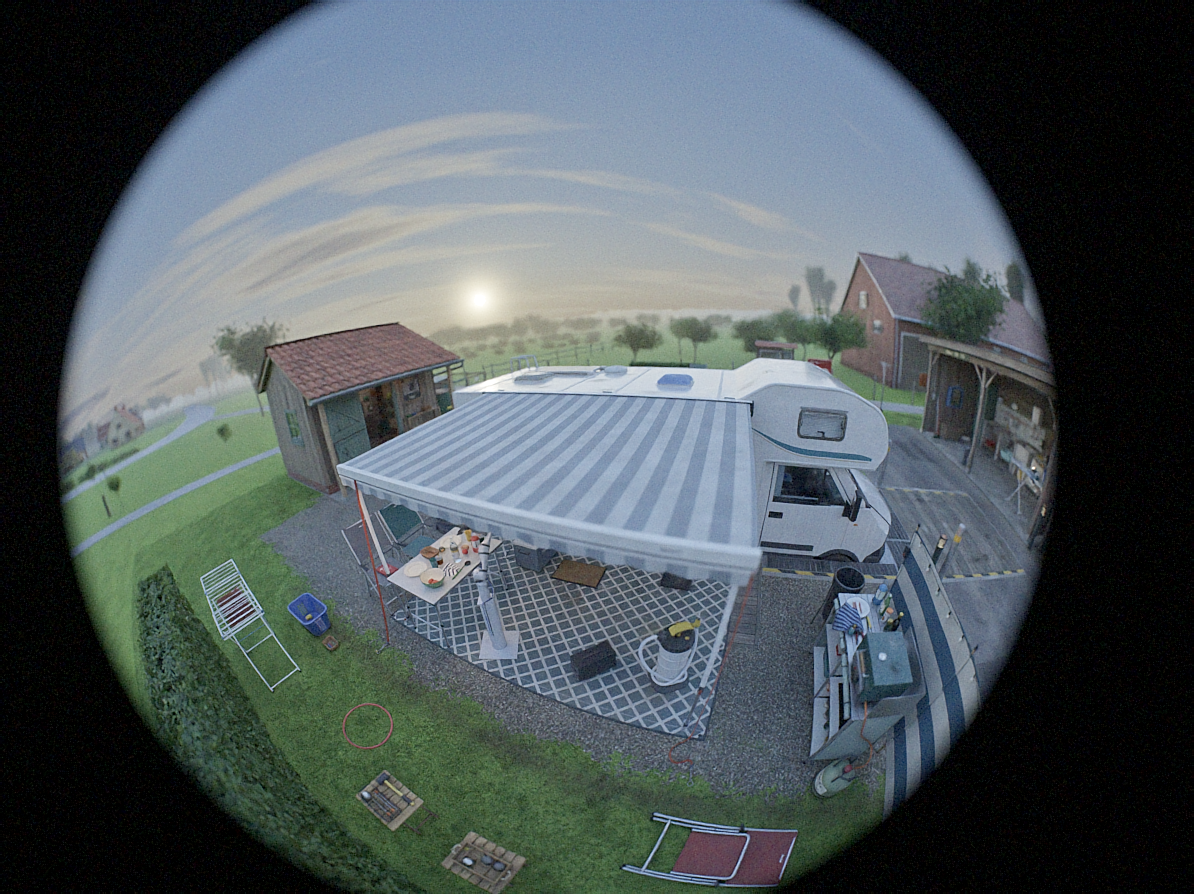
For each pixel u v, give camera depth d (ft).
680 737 6.420
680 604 11.178
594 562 14.080
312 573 13.458
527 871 3.163
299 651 8.951
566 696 8.206
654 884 2.520
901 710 2.919
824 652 7.048
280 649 8.795
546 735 7.003
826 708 5.442
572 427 10.965
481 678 8.909
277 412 23.030
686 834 3.696
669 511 6.106
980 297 21.244
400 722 7.102
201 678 3.464
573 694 8.256
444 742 6.663
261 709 6.046
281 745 5.107
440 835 3.912
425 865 2.960
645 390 13.949
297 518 18.512
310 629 9.608
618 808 4.755
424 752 6.267
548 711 7.755
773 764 4.799
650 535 5.473
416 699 7.974
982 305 21.701
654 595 11.824
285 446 24.122
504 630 10.839
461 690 8.442
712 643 9.254
